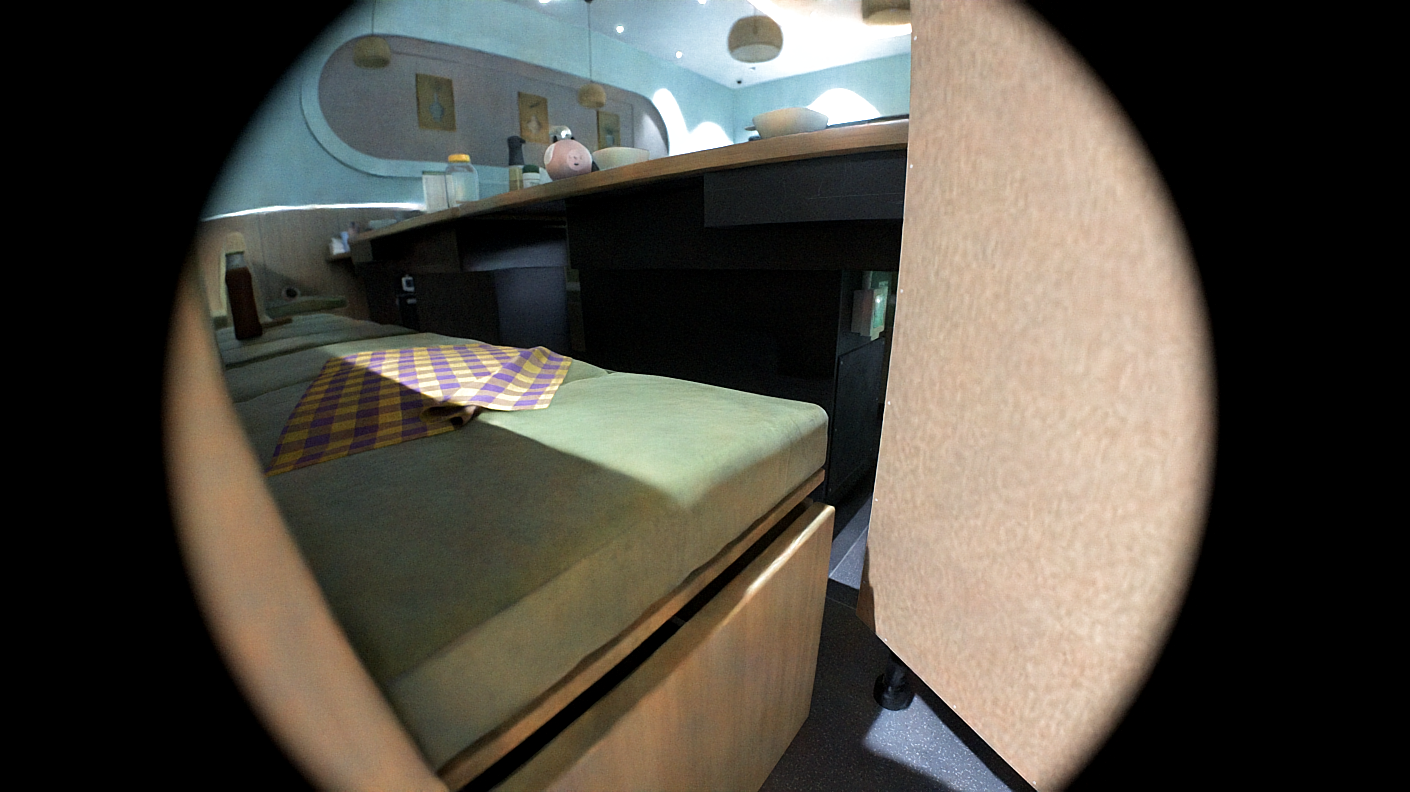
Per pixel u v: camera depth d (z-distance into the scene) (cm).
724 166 71.2
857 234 75.2
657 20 514.4
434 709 18.5
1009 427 36.9
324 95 338.9
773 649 41.6
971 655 42.7
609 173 86.5
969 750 52.0
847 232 76.2
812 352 94.6
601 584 25.5
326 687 12.5
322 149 353.0
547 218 148.9
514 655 21.6
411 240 186.8
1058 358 32.2
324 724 12.5
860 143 57.6
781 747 51.4
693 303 110.8
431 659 18.6
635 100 609.1
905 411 47.9
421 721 18.0
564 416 45.6
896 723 57.1
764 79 719.8
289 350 93.1
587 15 492.4
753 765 45.0
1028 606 36.5
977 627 41.8
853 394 104.0
